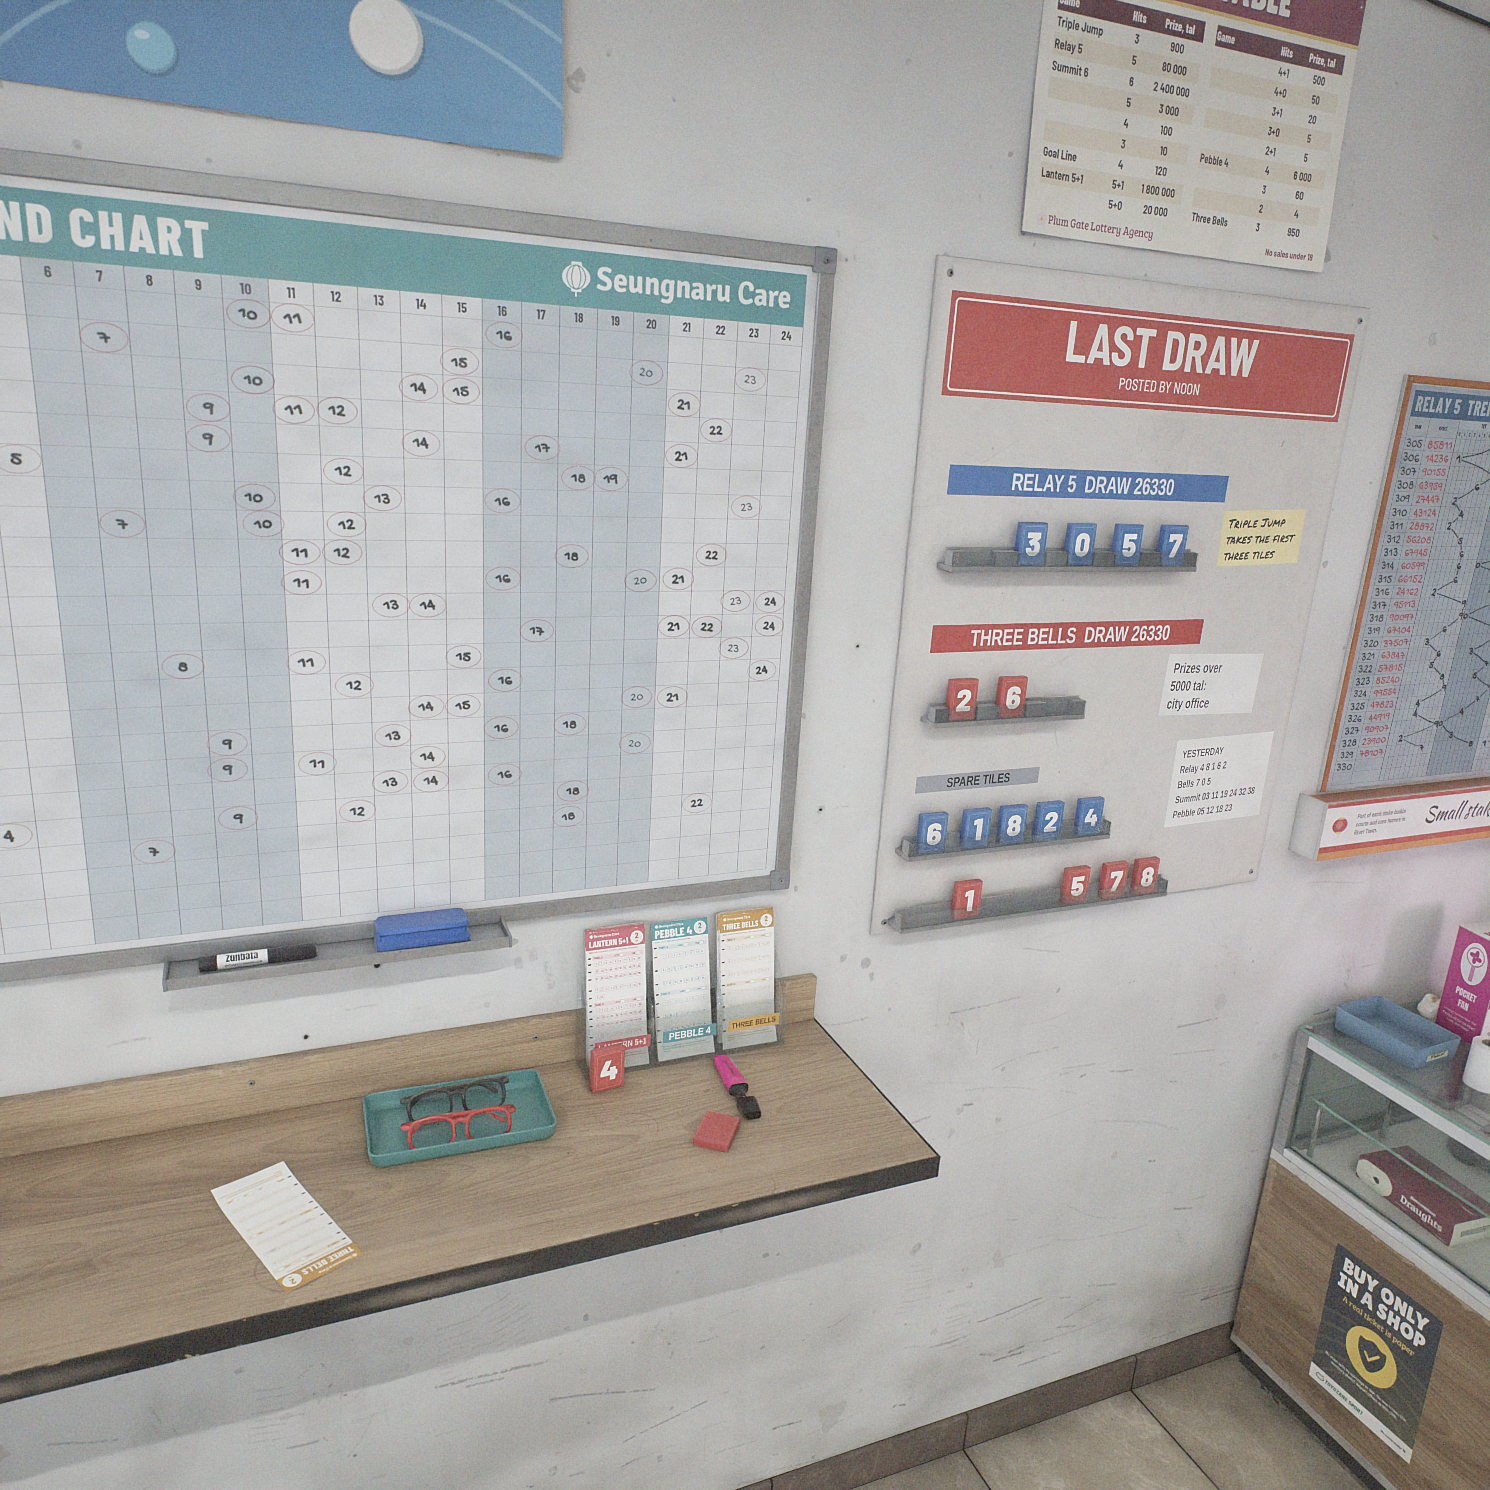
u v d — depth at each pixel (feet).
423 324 4.032
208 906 4.308
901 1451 6.788
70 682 3.916
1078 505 5.372
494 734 4.554
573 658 4.593
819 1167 4.488
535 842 4.753
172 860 4.211
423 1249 3.938
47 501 3.742
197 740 4.128
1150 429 5.410
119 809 4.091
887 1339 6.515
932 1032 5.988
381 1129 4.546
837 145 4.480
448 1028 4.887
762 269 4.447
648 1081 4.990
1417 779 6.907
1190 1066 6.878
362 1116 4.636
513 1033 4.959
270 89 3.692
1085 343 5.137
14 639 3.816
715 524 4.668
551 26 3.952
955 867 5.698
